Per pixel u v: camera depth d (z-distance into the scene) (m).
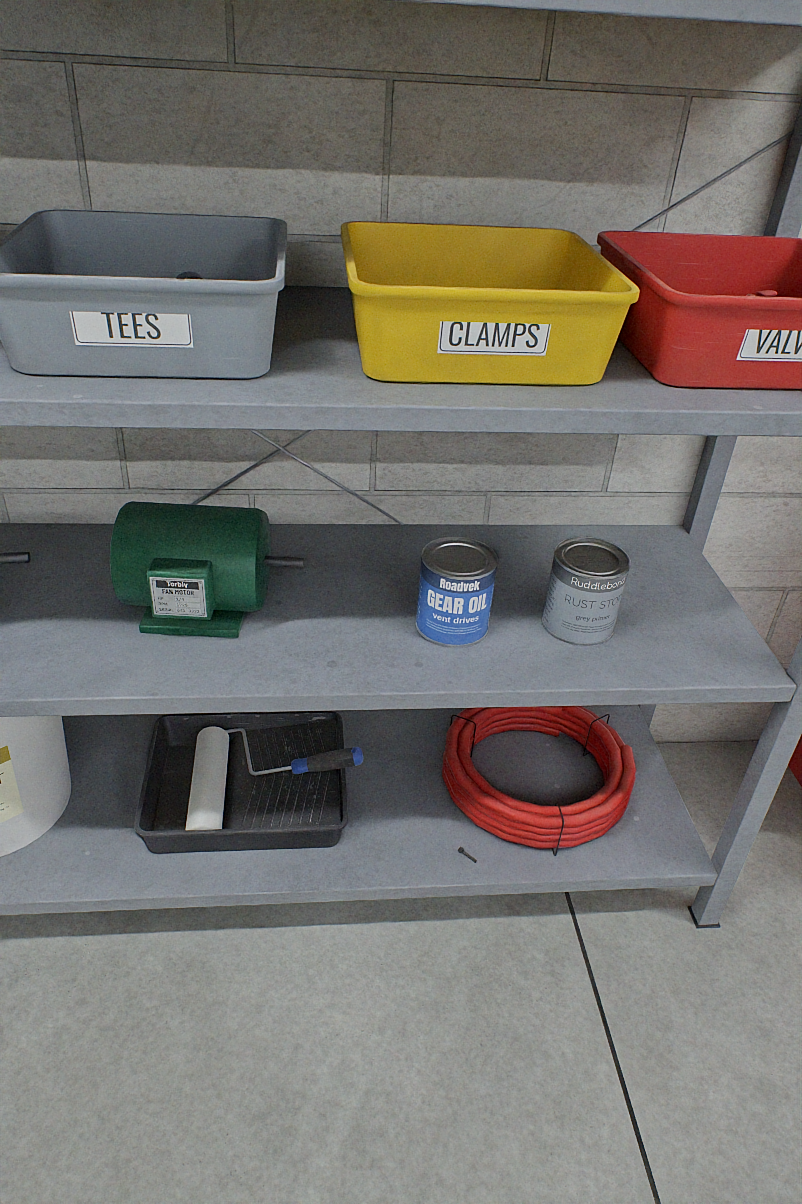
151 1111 1.216
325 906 1.504
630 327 1.071
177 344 0.909
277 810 1.445
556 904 1.532
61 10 1.055
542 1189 1.162
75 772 1.542
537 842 1.432
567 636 1.246
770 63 1.154
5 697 1.095
